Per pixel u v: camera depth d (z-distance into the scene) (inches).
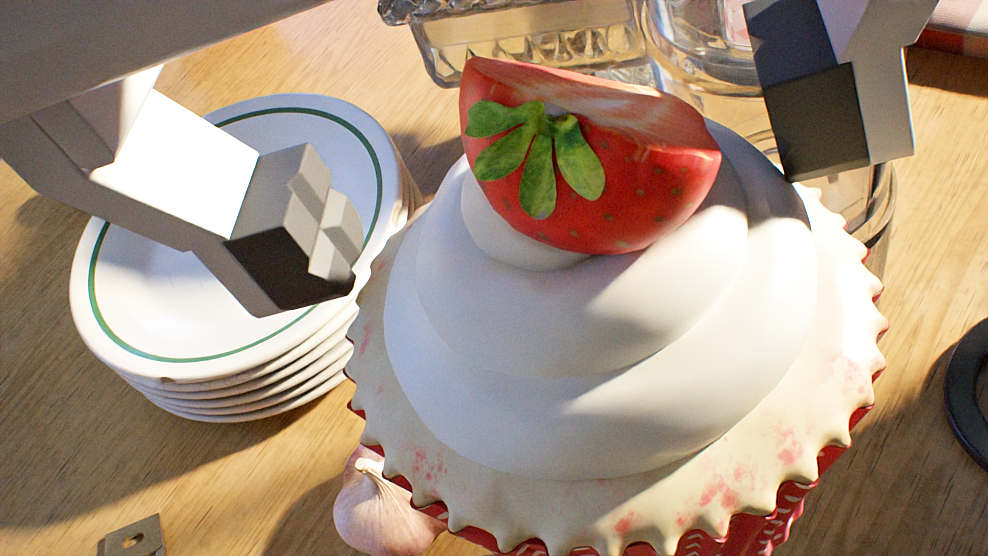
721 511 4.04
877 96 4.05
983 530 13.28
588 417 3.93
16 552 17.92
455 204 4.57
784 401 4.16
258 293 5.27
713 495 4.05
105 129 4.48
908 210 16.47
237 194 5.16
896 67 3.93
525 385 4.07
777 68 4.11
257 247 5.00
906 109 4.09
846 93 4.05
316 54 23.85
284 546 16.34
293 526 16.51
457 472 4.36
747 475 4.06
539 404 4.01
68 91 3.93
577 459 4.01
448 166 20.31
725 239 3.97
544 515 4.16
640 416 3.90
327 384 17.08
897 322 15.38
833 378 4.21
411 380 4.47
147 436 18.57
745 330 3.94
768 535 4.91
